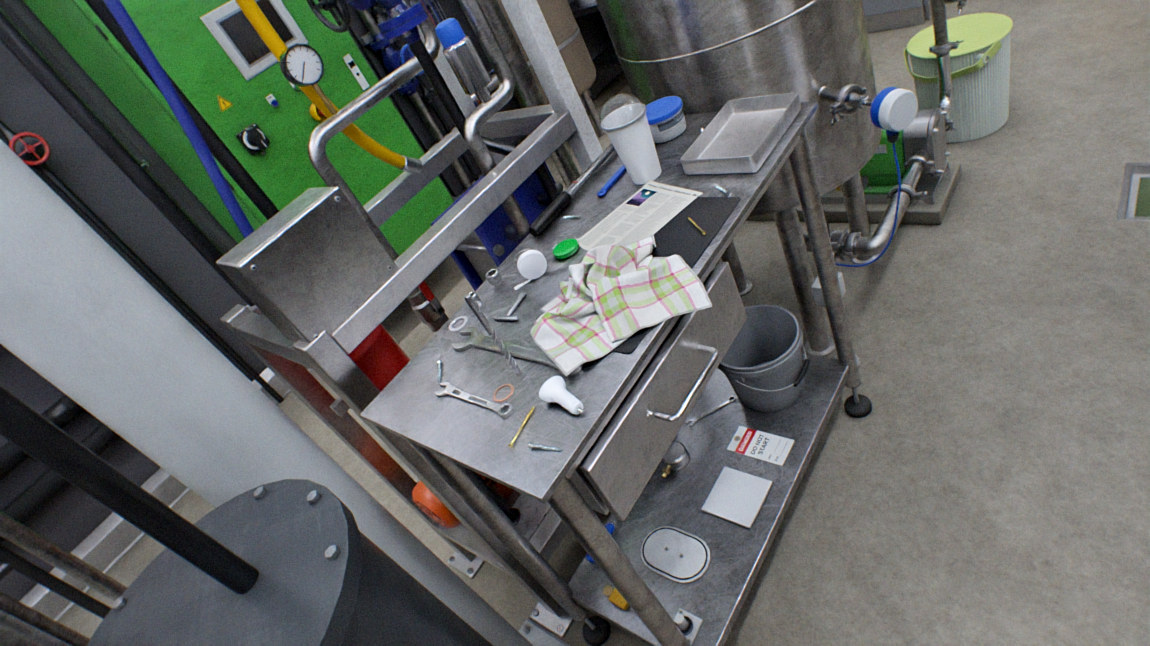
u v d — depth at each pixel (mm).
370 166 2741
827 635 1315
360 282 1087
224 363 856
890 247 2105
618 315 913
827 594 1376
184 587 692
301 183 2528
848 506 1505
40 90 2317
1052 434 1425
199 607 657
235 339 2946
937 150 2027
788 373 1476
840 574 1396
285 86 2437
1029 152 2164
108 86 2336
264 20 1234
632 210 1157
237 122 2325
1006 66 2203
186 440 802
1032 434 1445
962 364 1660
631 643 1477
